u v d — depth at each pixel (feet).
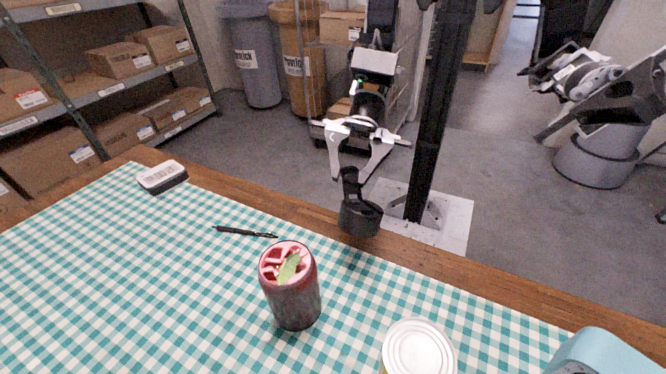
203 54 9.155
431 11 6.288
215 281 1.547
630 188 5.697
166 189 2.098
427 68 11.266
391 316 1.380
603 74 1.103
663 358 1.218
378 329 1.335
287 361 1.242
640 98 0.882
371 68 1.319
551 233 4.887
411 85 7.158
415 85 7.307
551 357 1.229
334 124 1.541
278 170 6.435
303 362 1.238
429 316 1.375
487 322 1.347
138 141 6.534
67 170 5.456
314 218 1.886
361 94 1.507
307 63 6.868
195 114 7.733
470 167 6.345
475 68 10.891
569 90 1.252
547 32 1.686
